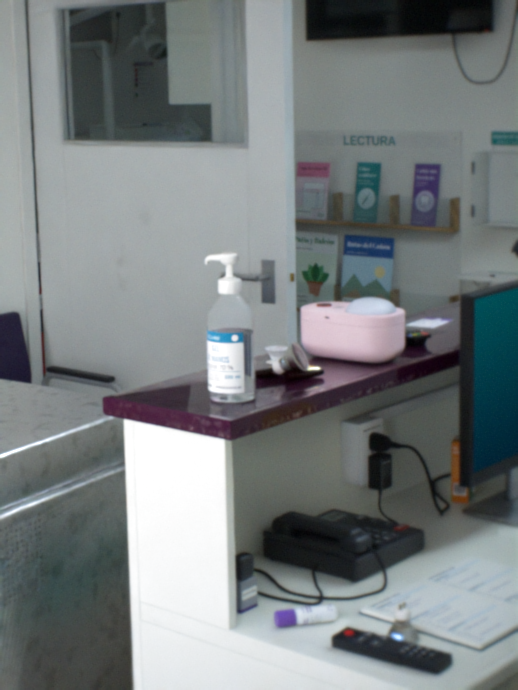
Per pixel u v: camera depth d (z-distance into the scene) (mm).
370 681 1878
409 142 4782
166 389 2167
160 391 2155
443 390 2724
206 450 2019
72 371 4222
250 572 2113
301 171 5108
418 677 1869
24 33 4276
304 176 5098
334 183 5026
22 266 4384
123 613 2502
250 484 2337
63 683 2384
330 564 2229
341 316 2289
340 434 2510
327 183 5029
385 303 2284
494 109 4555
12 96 4284
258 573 2269
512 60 4484
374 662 1920
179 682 2134
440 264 4774
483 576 2195
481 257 4674
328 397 2128
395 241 4885
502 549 2337
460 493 2581
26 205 4354
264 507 2371
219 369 2052
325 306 2354
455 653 1939
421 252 4819
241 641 2032
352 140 4942
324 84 5002
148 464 2106
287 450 2401
